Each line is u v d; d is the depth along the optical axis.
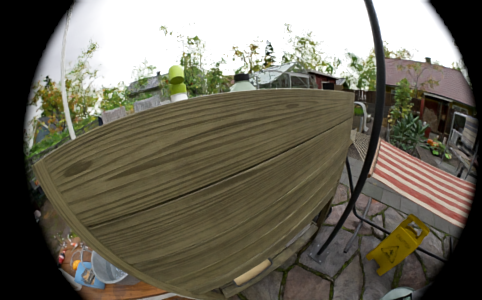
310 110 0.273
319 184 0.448
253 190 0.236
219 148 0.173
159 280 0.156
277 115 0.217
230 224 0.229
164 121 0.123
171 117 0.127
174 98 0.187
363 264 0.562
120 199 0.104
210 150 0.166
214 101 0.151
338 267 0.648
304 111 0.260
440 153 1.086
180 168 0.148
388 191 1.191
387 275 0.329
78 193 0.061
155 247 0.144
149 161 0.123
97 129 0.075
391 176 0.535
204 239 0.202
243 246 0.284
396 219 0.768
